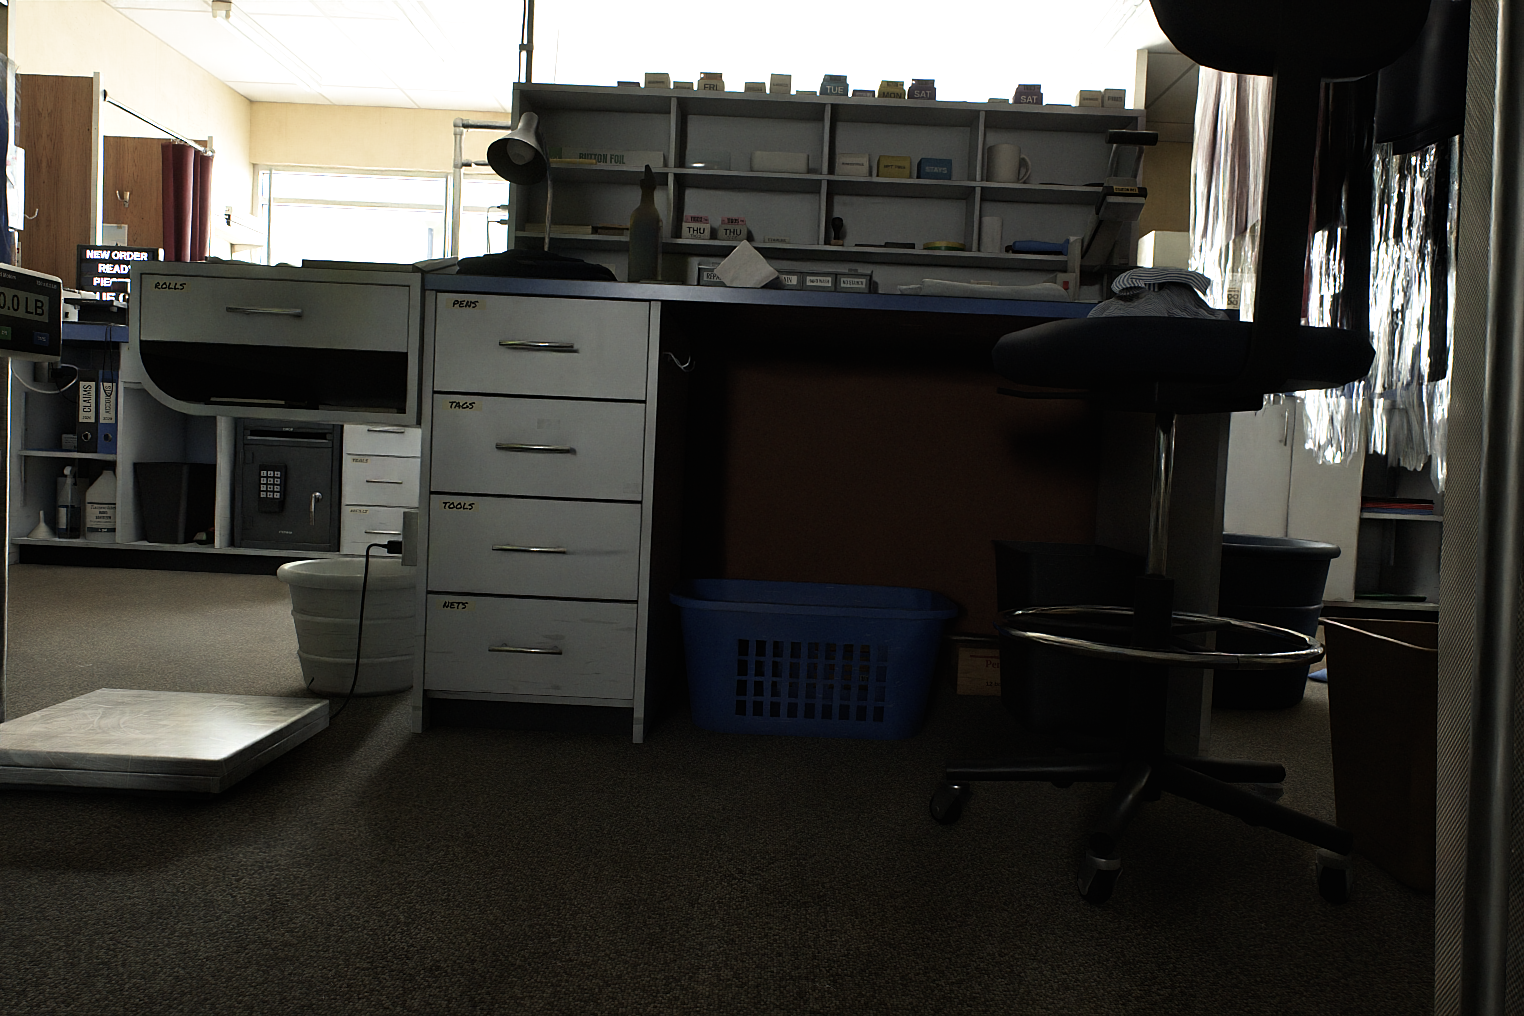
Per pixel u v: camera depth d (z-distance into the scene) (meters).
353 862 1.446
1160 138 7.714
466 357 2.062
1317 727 2.492
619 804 1.730
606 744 2.074
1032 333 1.536
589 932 1.271
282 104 7.838
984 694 2.665
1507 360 0.230
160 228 5.673
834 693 2.178
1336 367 1.419
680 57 6.557
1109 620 2.271
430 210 7.933
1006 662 2.494
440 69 6.968
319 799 1.688
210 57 6.945
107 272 4.522
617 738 2.121
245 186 7.823
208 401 2.064
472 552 2.079
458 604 2.083
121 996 1.081
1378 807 1.594
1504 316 0.230
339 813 1.630
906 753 2.109
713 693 2.184
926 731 2.288
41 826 1.522
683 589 2.370
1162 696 1.612
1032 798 1.861
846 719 2.343
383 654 2.350
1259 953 1.298
